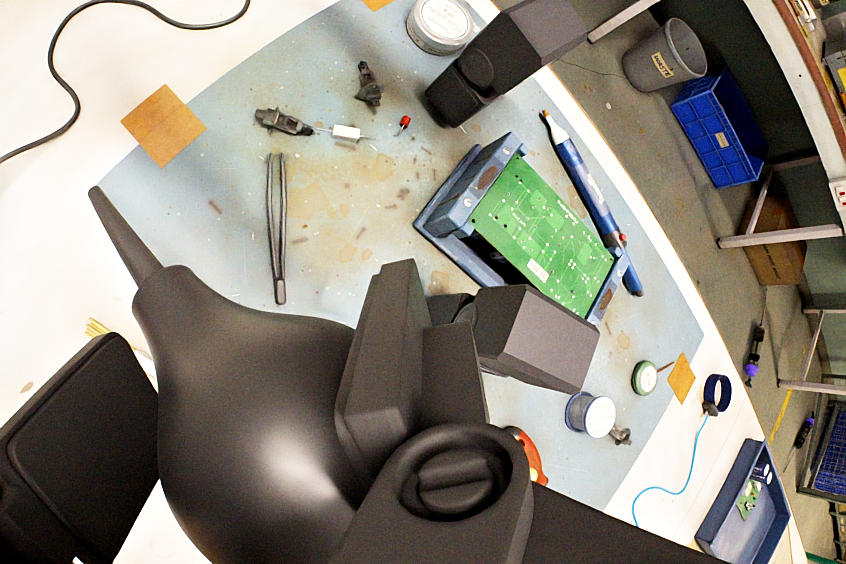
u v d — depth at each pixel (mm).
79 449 59
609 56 1602
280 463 60
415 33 360
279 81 322
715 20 1609
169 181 288
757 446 588
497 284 391
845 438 2527
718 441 577
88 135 259
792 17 893
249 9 310
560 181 438
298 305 331
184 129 291
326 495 61
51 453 53
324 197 339
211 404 64
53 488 51
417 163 373
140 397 79
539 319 240
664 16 1787
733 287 1951
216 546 60
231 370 68
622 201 478
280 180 325
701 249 1820
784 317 2263
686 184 1785
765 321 2128
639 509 498
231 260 309
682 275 529
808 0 1033
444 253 382
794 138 1747
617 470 474
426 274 375
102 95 262
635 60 1549
